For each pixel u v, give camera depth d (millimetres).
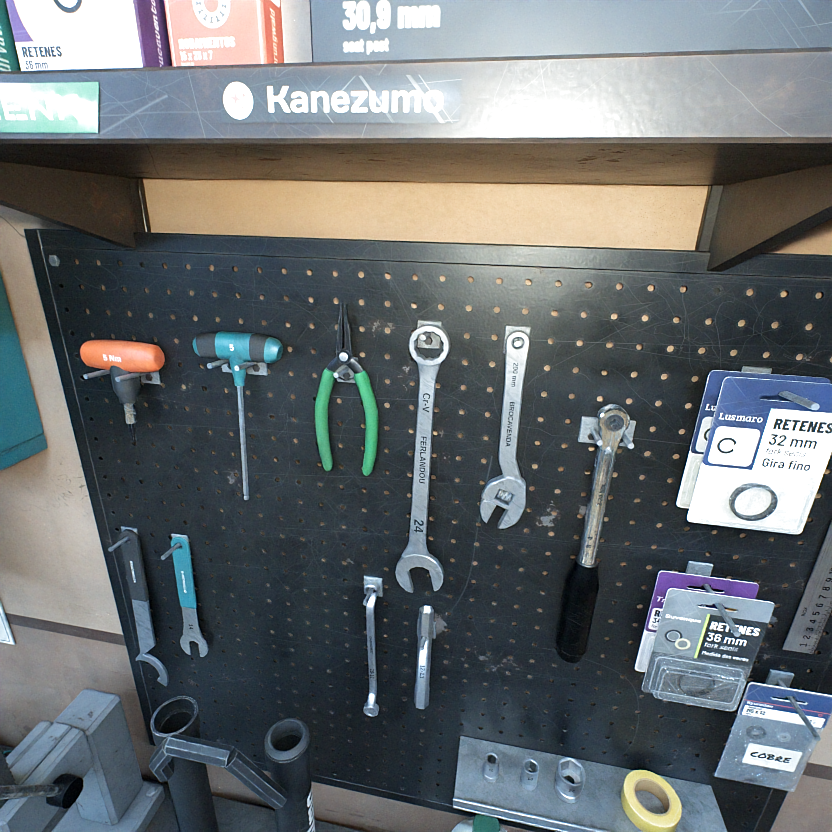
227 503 571
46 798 592
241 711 700
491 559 530
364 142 226
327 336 475
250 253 461
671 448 451
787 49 187
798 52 185
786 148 209
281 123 228
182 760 531
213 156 288
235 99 227
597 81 200
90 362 505
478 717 617
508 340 434
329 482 534
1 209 515
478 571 539
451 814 724
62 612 728
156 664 674
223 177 429
